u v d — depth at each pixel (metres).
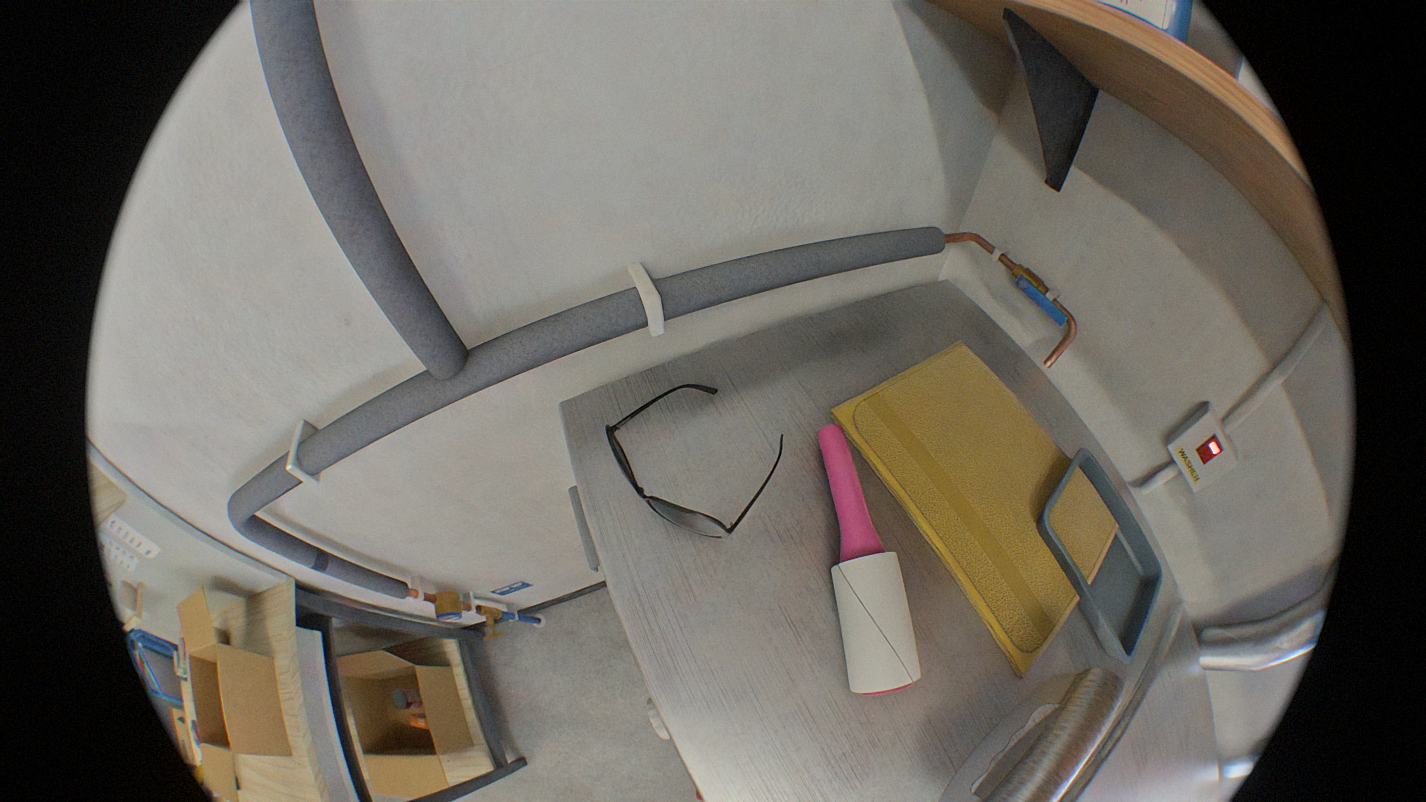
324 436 0.231
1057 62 0.142
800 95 0.254
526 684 1.004
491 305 0.299
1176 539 0.237
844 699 0.224
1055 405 0.381
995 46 0.218
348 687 0.595
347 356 0.239
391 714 0.704
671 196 0.300
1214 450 0.161
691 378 0.401
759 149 0.291
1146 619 0.179
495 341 0.287
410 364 0.292
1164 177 0.144
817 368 0.409
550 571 0.902
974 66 0.246
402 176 0.168
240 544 0.245
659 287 0.321
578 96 0.193
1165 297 0.212
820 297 0.508
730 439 0.358
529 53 0.149
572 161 0.235
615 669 1.068
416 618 0.801
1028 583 0.251
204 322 0.092
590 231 0.293
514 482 0.528
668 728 0.215
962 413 0.362
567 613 1.172
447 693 0.769
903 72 0.249
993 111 0.311
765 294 0.457
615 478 0.335
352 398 0.272
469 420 0.390
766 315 0.491
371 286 0.172
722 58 0.206
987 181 0.406
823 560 0.291
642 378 0.402
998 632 0.231
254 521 0.218
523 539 0.690
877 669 0.197
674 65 0.200
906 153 0.345
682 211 0.317
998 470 0.320
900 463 0.329
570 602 1.197
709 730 0.214
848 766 0.191
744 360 0.416
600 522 0.310
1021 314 0.457
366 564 0.489
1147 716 0.127
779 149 0.298
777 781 0.188
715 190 0.312
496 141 0.191
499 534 0.631
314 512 0.331
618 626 1.157
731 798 0.181
